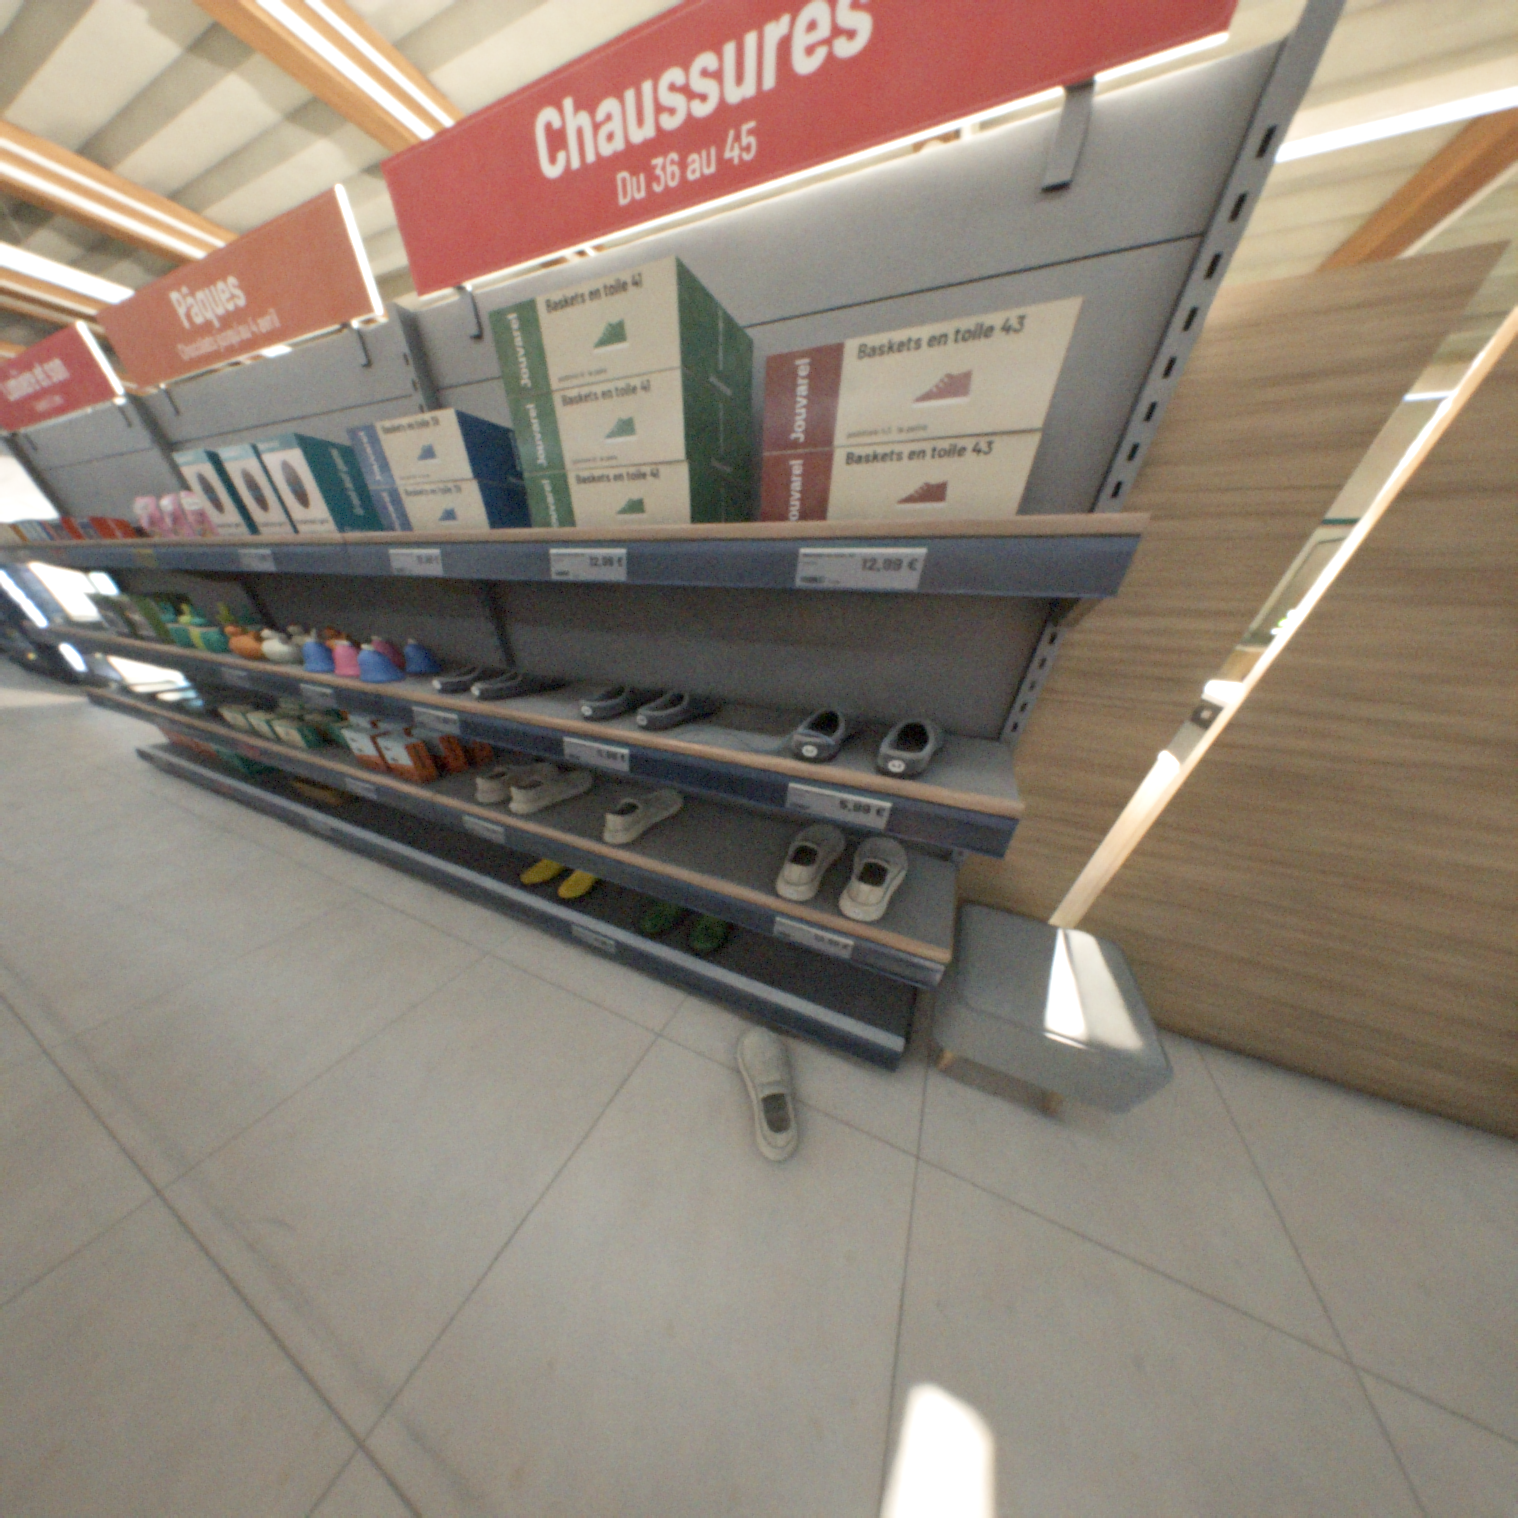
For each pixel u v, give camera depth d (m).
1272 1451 0.543
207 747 2.102
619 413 0.572
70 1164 0.765
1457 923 0.724
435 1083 0.907
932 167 0.508
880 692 0.861
